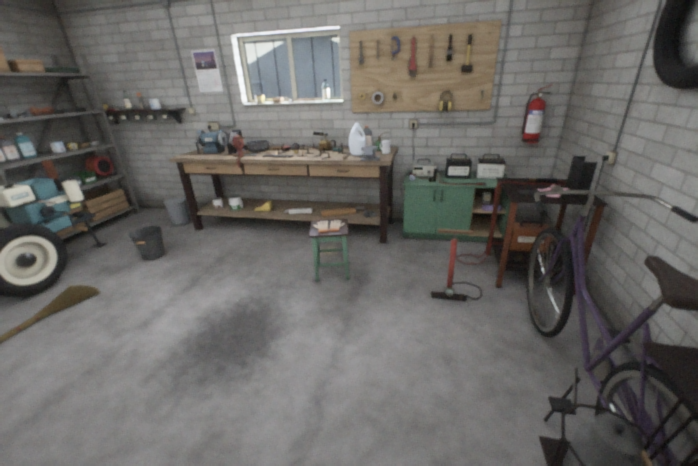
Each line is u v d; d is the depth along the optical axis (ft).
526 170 10.847
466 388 5.706
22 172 11.358
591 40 8.614
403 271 9.254
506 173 11.030
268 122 12.125
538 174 10.818
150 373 6.272
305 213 11.713
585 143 8.599
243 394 5.767
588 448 3.038
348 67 10.694
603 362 4.749
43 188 9.485
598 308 7.495
